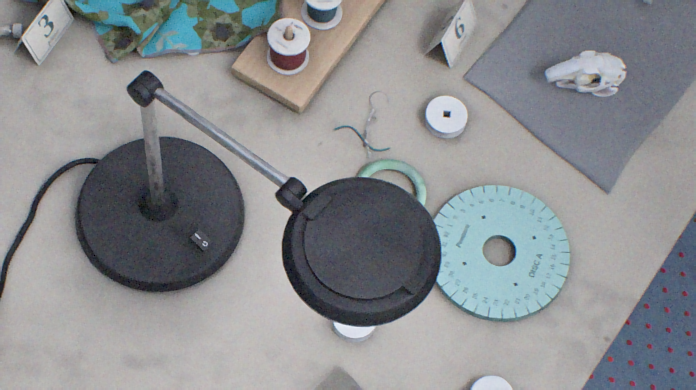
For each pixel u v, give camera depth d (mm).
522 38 1786
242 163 1739
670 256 1979
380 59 1783
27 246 1710
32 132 1760
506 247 1696
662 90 1759
